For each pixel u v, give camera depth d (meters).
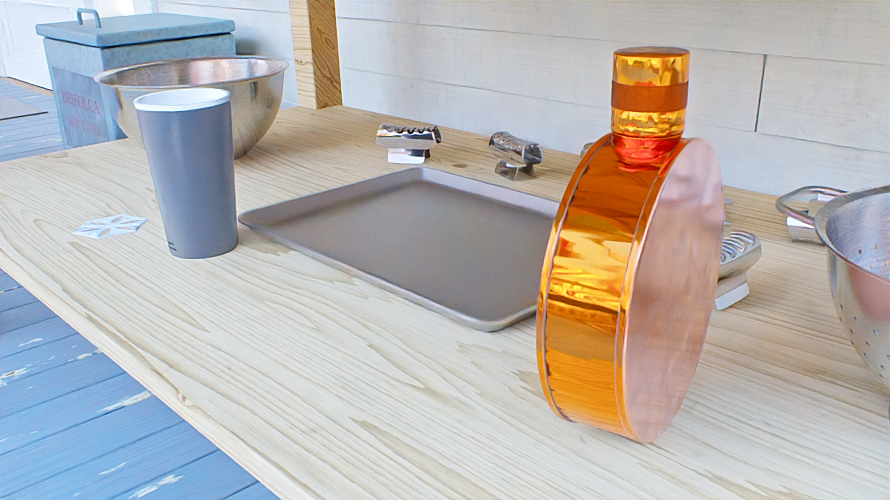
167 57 1.782
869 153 1.012
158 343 0.669
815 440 0.517
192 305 0.736
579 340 0.443
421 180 1.060
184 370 0.626
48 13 2.994
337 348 0.651
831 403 0.555
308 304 0.729
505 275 0.771
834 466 0.492
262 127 1.162
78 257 0.855
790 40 1.041
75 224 0.954
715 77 1.132
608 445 0.519
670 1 1.151
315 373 0.616
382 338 0.664
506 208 0.952
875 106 0.990
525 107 1.401
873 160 1.011
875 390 0.568
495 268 0.787
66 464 0.929
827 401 0.558
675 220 0.464
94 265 0.833
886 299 0.442
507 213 0.935
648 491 0.476
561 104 1.344
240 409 0.573
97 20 1.780
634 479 0.487
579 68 1.295
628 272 0.425
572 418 0.494
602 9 1.234
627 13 1.205
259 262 0.826
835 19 0.997
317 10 1.469
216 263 0.827
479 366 0.617
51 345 1.201
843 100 1.016
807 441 0.516
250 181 1.095
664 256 0.457
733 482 0.481
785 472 0.488
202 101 0.853
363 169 1.131
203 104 0.784
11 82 3.423
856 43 0.985
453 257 0.817
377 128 1.358
